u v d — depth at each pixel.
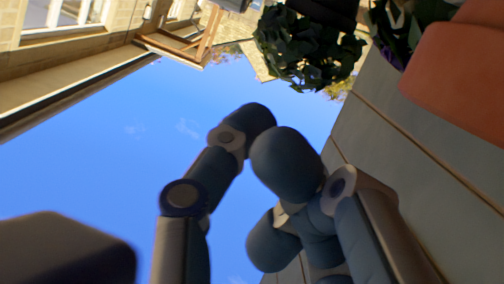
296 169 0.131
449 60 0.135
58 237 0.050
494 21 0.131
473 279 0.420
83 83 4.738
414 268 0.098
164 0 9.369
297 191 0.139
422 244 0.524
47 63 4.582
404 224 0.115
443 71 0.136
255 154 0.135
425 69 0.146
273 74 0.758
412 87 0.151
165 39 9.367
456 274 0.446
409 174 0.617
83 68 5.176
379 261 0.102
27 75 4.191
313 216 0.143
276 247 0.163
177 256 0.130
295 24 0.739
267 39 0.697
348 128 0.955
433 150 0.580
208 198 0.148
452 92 0.130
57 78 4.462
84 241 0.050
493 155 0.460
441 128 0.581
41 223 0.053
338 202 0.129
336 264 0.154
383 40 0.376
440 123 0.588
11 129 3.218
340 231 0.122
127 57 6.688
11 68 3.860
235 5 0.711
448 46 0.138
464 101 0.125
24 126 3.383
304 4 0.678
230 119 0.177
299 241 0.162
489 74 0.119
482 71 0.122
